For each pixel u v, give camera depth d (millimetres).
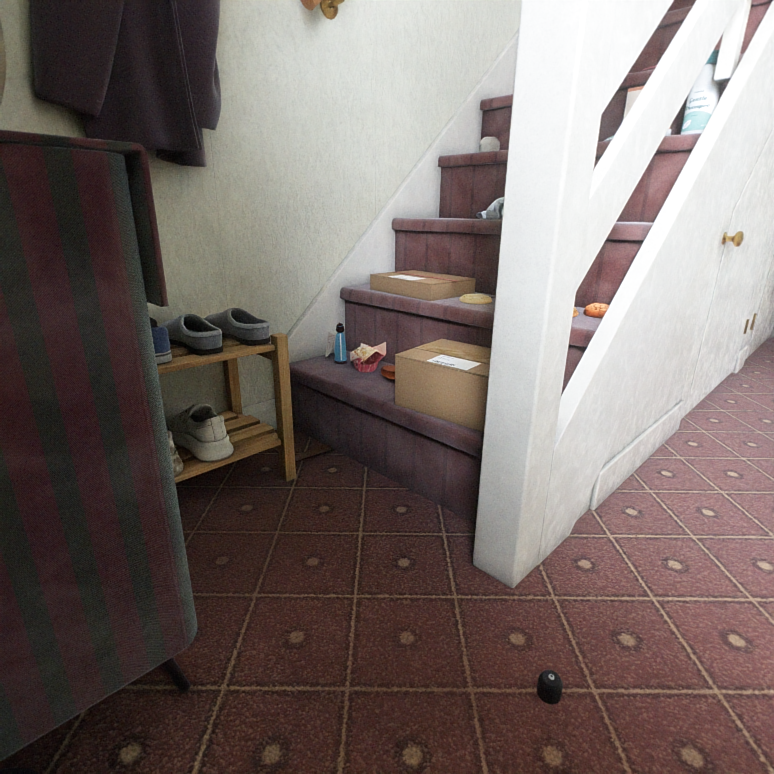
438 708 635
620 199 799
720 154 1075
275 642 729
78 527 448
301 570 876
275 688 659
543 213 644
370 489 1135
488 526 841
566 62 581
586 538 973
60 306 395
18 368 385
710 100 1197
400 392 1085
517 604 806
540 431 755
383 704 640
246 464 1239
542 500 831
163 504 503
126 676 521
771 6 1179
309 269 1401
